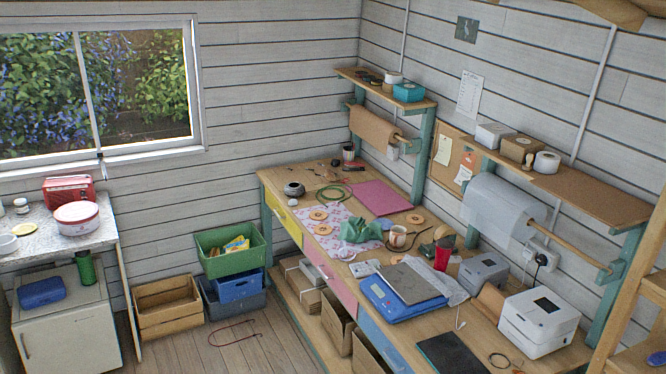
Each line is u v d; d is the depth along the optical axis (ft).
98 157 9.159
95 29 8.209
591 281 6.424
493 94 7.330
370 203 9.290
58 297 8.504
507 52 6.956
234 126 9.999
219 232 10.687
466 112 7.896
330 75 10.493
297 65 10.038
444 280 7.288
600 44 5.735
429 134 8.737
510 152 6.460
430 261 7.845
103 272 9.253
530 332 6.049
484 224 8.017
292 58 9.919
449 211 8.761
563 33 6.129
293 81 10.156
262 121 10.239
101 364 9.045
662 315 5.532
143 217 9.978
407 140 9.511
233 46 9.263
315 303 10.088
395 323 6.578
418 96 8.422
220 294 10.065
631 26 5.105
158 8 8.392
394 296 6.732
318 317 10.060
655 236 4.408
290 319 10.710
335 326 9.180
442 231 7.879
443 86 8.292
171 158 9.688
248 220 11.214
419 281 6.942
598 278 5.688
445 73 8.198
